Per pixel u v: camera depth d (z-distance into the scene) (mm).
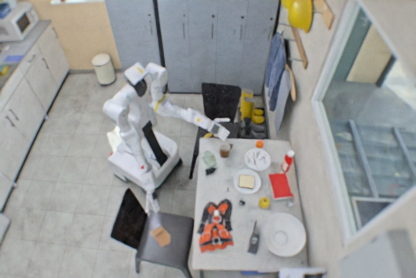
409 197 822
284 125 2481
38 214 2543
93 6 3021
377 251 833
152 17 2675
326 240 1434
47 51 3141
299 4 1685
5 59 2627
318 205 1590
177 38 2875
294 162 2133
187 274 2009
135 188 2755
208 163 2054
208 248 1671
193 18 2681
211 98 2559
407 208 803
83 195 2690
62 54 3505
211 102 2588
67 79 3763
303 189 1885
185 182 2807
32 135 2948
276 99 2544
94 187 2749
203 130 2648
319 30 1618
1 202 2436
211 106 2618
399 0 846
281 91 2207
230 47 2948
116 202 2657
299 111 2040
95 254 2340
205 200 1895
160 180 2487
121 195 2704
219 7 2576
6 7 2667
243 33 2801
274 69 2476
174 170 2889
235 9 2587
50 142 3084
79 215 2559
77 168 2880
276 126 2364
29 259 2273
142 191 2661
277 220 1762
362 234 1069
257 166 2055
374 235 980
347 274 1019
